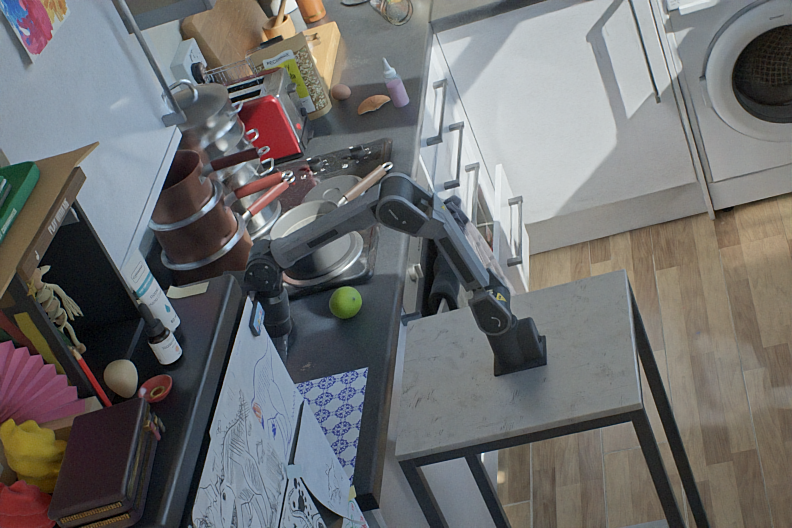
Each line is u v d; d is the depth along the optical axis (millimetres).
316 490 2115
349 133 3536
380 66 3781
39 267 1954
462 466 3160
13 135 2122
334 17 4157
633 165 4145
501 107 4061
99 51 2481
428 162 3558
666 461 3518
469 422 2439
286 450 2041
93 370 1922
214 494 1768
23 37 2219
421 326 2713
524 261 4070
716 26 3865
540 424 2373
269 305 2462
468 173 4018
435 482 2915
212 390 1851
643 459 3551
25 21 2240
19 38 2192
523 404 2426
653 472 2421
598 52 3931
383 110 3570
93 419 1746
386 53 3832
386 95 3631
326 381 2740
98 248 1920
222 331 1930
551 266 4347
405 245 3060
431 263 3334
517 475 3666
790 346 3690
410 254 3163
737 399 3603
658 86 3982
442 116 3667
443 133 3818
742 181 4167
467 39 3937
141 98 2606
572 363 2467
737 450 3464
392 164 3120
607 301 2570
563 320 2572
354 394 2675
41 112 2223
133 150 2518
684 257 4147
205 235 2997
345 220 2348
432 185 3545
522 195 4239
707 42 3897
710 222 4237
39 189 1841
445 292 3132
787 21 3792
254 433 1939
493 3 3846
